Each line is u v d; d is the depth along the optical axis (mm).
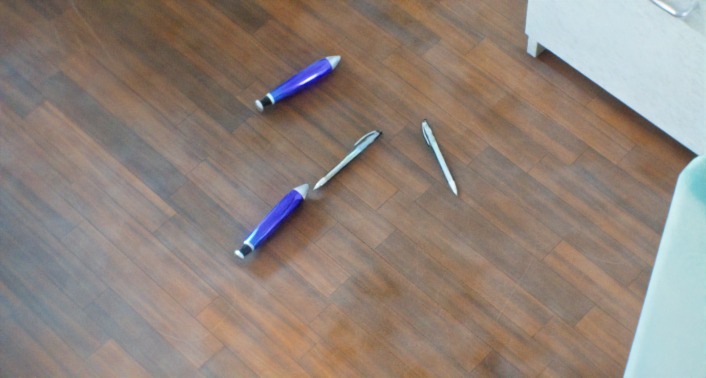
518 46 2325
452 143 2231
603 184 2183
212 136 2252
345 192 2190
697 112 2054
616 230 2140
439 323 2069
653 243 2127
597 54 2143
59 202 2197
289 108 2275
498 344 2049
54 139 2258
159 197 2196
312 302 2094
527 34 2247
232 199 2190
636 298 2080
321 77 2290
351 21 2362
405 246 2138
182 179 2212
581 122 2243
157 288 2114
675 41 1985
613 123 2241
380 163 2216
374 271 2117
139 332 2077
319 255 2134
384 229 2154
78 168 2228
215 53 2337
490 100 2271
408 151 2225
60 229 2172
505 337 2054
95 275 2128
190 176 2214
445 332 2062
